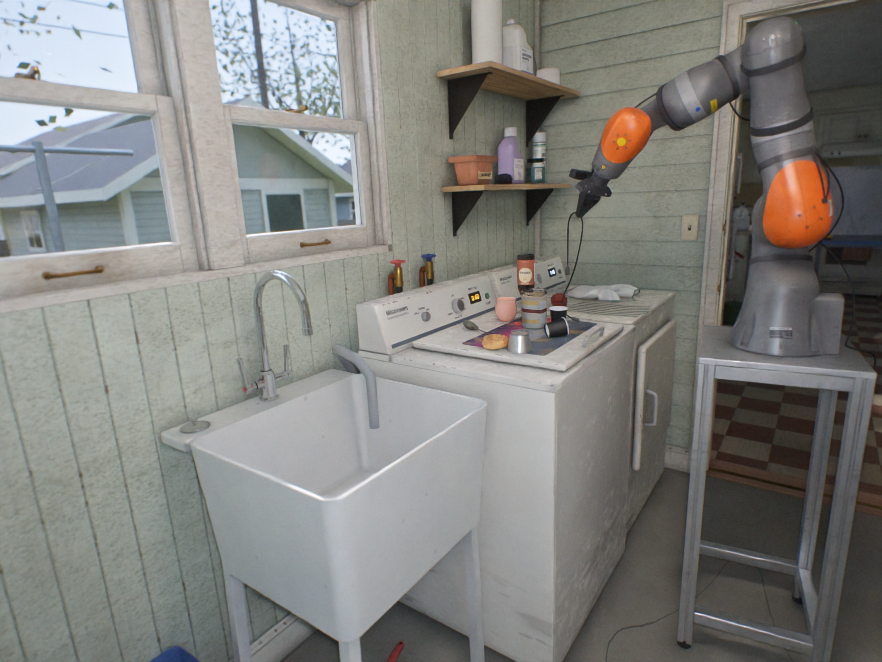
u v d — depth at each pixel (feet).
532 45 8.498
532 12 8.385
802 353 4.548
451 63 6.812
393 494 3.574
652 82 7.763
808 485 5.578
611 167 5.214
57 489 3.672
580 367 4.738
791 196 4.289
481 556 5.180
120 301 3.875
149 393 4.117
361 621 3.512
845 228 20.162
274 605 5.377
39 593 3.650
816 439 5.422
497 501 4.910
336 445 5.241
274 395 4.786
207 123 4.266
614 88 8.078
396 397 5.140
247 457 4.427
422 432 5.020
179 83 4.117
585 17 8.109
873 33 13.233
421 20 6.249
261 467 4.543
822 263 21.297
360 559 3.394
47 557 3.666
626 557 6.744
